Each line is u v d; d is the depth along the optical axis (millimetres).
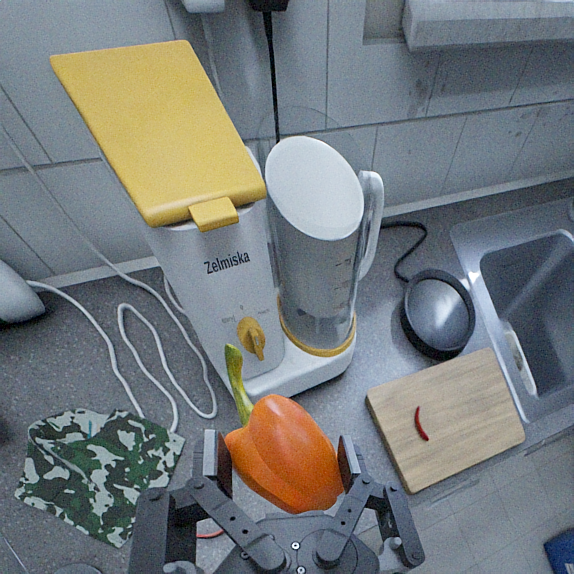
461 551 1493
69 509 323
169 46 163
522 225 484
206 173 168
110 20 203
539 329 636
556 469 1656
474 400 445
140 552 80
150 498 87
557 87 376
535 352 667
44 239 285
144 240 322
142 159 160
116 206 288
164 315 348
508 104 367
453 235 448
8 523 311
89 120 153
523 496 1595
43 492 310
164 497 90
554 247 534
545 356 652
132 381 340
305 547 97
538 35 306
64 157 247
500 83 343
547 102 387
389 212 420
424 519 1435
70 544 326
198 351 353
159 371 347
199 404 359
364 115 312
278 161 225
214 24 223
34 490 306
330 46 259
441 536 1461
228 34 230
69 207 274
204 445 106
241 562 88
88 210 281
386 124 328
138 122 159
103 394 332
